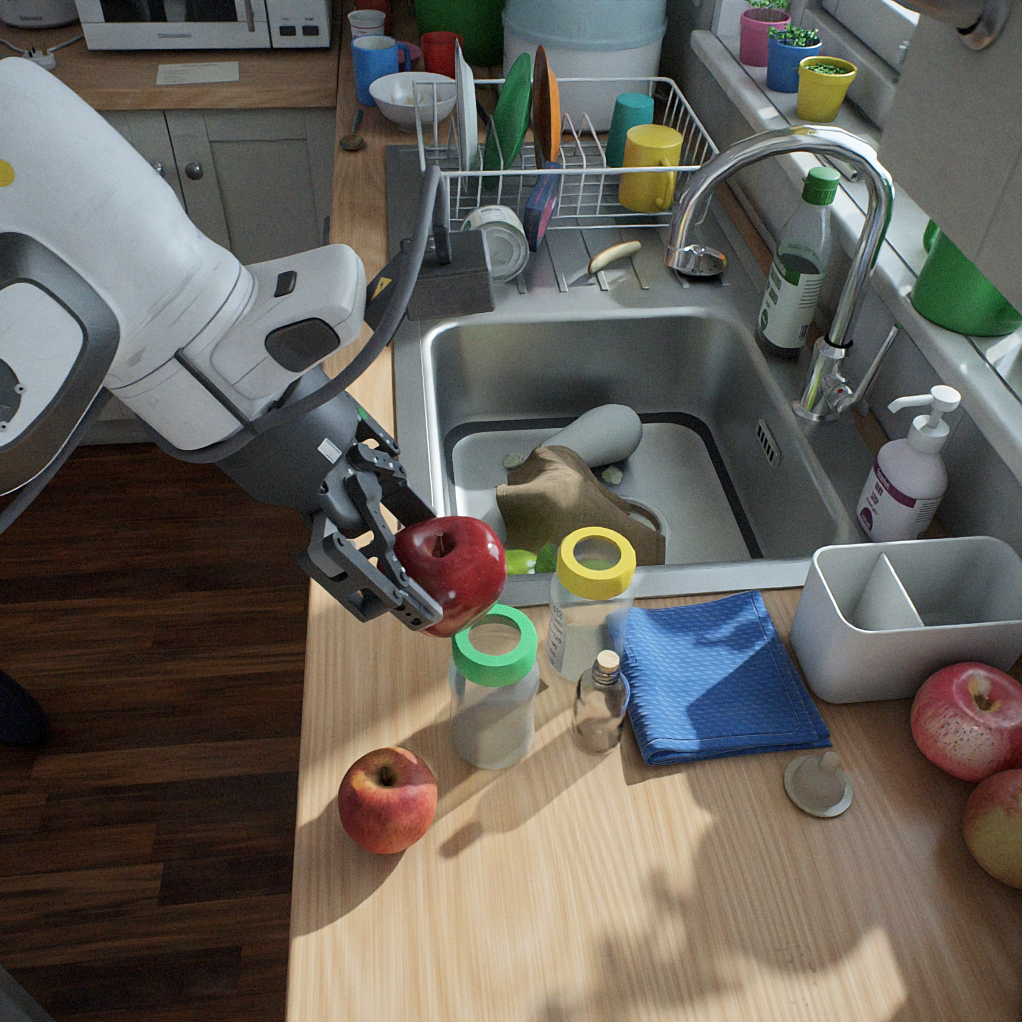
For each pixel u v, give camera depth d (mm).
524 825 666
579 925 616
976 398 789
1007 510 804
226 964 1442
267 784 1665
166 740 1724
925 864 653
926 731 681
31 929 1472
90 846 1573
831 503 916
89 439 2312
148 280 395
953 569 772
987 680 682
